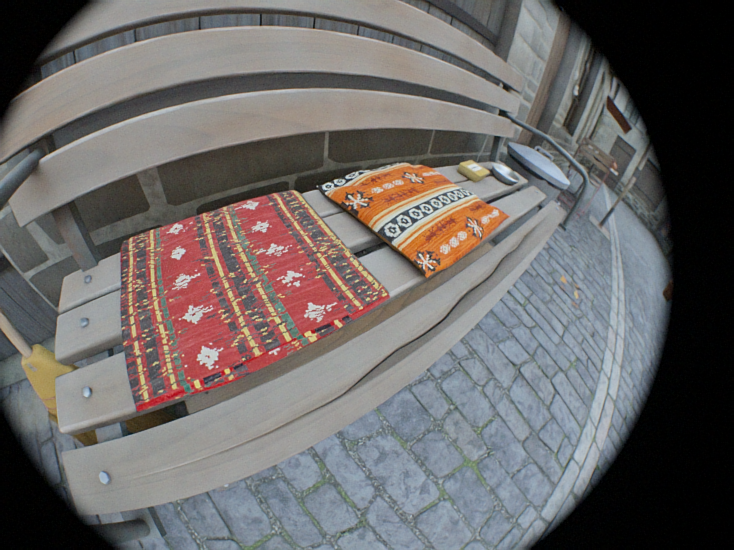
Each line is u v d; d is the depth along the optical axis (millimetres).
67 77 129
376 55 327
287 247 357
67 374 184
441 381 669
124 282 281
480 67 451
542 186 813
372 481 469
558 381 636
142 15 139
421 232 369
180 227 360
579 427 488
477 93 502
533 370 677
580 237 1466
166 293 283
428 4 404
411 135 688
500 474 442
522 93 799
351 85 471
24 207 166
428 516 387
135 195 398
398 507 417
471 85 474
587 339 766
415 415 592
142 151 247
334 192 436
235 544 315
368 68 338
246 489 428
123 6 116
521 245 444
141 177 383
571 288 1000
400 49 337
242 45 233
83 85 150
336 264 343
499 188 631
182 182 444
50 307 493
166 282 294
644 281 1261
